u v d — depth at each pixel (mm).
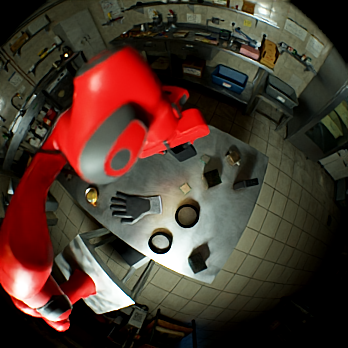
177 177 563
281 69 918
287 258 1009
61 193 1604
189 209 525
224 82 1367
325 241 842
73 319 867
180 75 1589
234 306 942
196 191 540
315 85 573
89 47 1509
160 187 560
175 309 1044
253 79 1414
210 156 570
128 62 93
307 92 781
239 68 1388
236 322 808
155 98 149
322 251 802
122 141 130
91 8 671
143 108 147
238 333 675
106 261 1303
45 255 101
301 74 718
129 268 1263
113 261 1298
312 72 485
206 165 562
